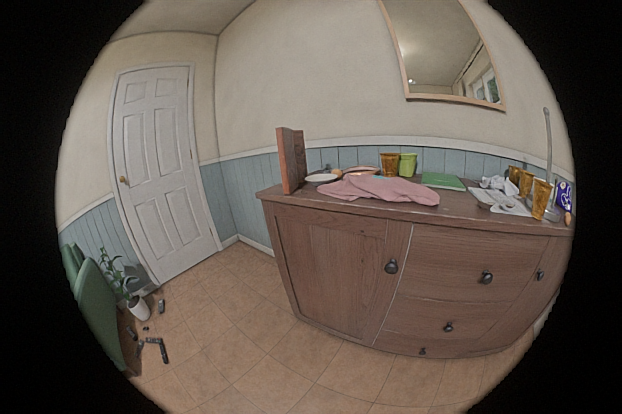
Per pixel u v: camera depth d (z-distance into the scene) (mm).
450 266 258
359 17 421
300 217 452
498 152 334
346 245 407
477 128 378
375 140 639
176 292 860
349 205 343
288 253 559
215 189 1431
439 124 477
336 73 623
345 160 759
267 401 268
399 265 331
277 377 417
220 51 985
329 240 433
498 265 176
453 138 461
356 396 294
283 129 405
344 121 699
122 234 597
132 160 668
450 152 484
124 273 546
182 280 1012
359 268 409
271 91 851
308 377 426
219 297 914
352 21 449
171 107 879
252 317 786
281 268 612
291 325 744
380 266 370
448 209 255
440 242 263
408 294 338
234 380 349
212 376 327
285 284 649
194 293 903
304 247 499
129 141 604
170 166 1004
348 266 427
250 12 653
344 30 495
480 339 192
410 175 534
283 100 831
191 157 1162
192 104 1036
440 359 329
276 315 814
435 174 501
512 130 255
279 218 518
